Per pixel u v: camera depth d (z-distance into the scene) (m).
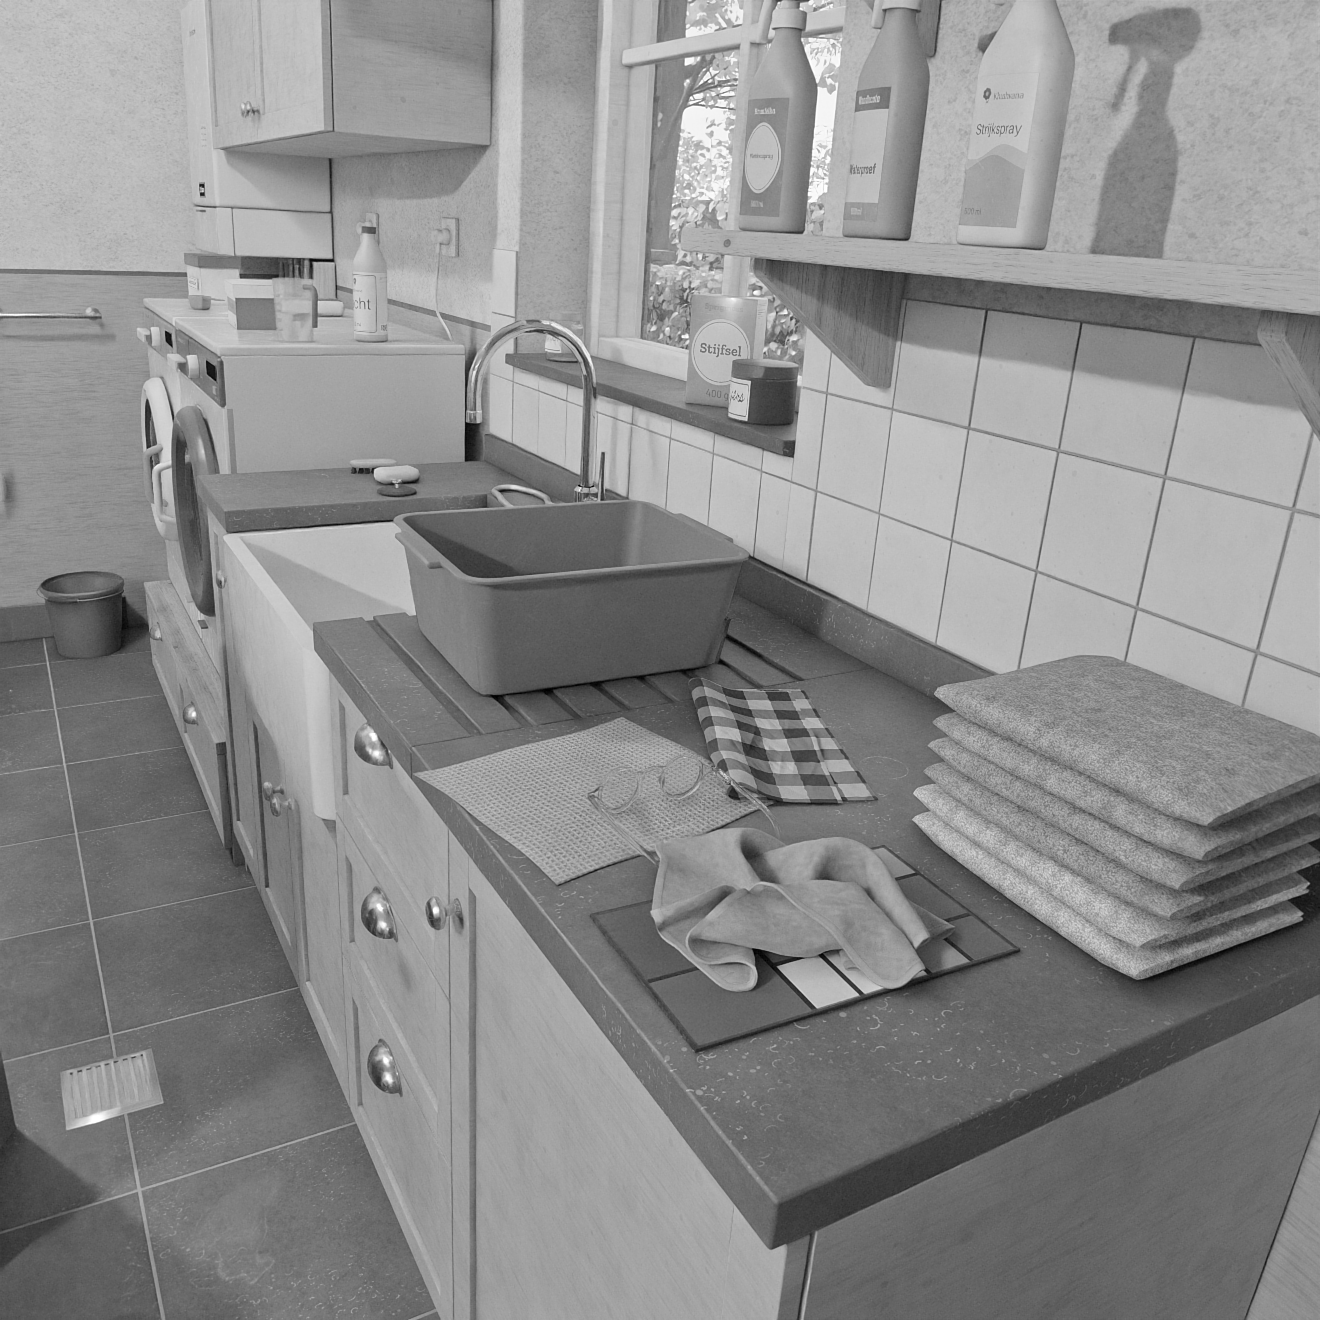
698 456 1.793
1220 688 1.050
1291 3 0.916
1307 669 0.978
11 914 2.384
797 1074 0.748
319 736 1.569
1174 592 1.080
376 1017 1.541
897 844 1.042
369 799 1.449
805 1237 0.678
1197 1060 0.853
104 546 3.892
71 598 3.614
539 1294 1.112
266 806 2.162
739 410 1.684
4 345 3.544
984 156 0.930
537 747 1.186
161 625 3.190
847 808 1.102
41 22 3.308
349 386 2.393
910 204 1.060
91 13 3.361
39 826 2.723
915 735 1.274
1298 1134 1.008
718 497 1.759
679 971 0.841
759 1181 0.662
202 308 2.951
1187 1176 0.918
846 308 1.317
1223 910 0.879
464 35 2.251
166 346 2.879
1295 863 0.902
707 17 11.367
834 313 1.311
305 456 2.397
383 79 2.206
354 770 1.500
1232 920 0.911
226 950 2.318
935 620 1.373
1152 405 1.075
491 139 2.351
